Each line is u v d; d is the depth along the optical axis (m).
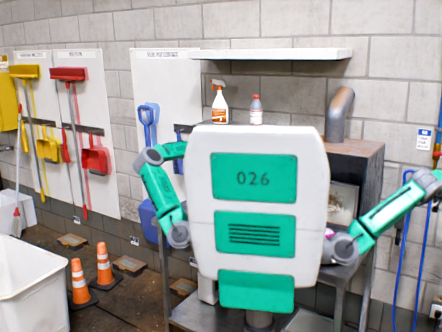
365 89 2.063
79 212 3.885
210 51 2.278
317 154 1.139
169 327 2.600
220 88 2.437
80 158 3.625
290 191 1.199
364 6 1.960
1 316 2.196
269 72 2.345
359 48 2.028
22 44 3.716
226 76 2.522
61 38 3.356
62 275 2.440
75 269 2.970
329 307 2.532
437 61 1.838
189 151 1.216
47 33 3.449
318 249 1.265
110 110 3.237
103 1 2.964
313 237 1.249
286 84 2.304
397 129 2.024
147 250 3.436
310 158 1.146
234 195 1.242
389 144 2.065
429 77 1.878
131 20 2.856
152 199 1.584
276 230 1.261
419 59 1.882
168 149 1.778
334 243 1.370
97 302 3.053
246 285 1.378
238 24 2.381
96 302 3.045
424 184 1.376
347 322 2.487
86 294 3.048
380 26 1.943
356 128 2.142
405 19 1.870
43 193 4.051
